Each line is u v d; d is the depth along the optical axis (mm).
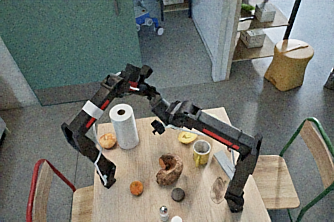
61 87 2502
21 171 2133
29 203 1051
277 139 2191
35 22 2006
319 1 3915
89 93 2603
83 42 2183
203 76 2841
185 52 3190
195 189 1149
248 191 1127
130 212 1096
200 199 1116
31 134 2411
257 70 2855
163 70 2963
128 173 1228
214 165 1228
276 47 2462
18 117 2580
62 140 2336
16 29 2028
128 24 2116
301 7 3818
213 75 2746
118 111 1215
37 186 1156
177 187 1162
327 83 2558
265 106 2468
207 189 1146
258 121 2343
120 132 1225
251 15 2686
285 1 3988
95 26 2093
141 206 1111
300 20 3555
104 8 1995
